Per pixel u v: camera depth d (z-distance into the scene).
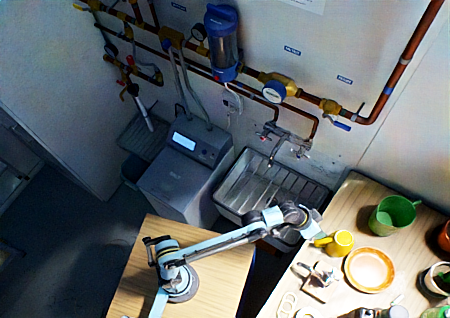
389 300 1.191
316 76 1.078
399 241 1.249
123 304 1.433
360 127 1.150
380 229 1.207
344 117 1.053
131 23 1.320
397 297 1.181
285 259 2.155
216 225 2.298
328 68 1.023
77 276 2.332
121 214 2.433
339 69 1.002
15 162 2.450
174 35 1.232
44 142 1.706
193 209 1.804
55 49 1.488
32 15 1.331
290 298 1.243
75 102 1.734
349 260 1.241
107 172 2.269
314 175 1.605
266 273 2.145
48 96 1.584
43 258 2.415
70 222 2.475
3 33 1.278
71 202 2.527
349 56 0.945
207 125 1.686
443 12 0.719
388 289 1.203
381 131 1.134
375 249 1.228
